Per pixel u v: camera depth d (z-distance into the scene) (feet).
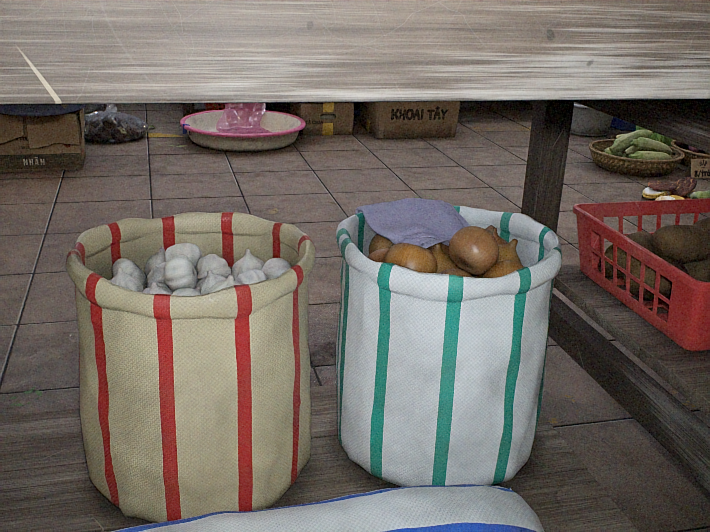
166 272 3.559
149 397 3.298
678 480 4.407
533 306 3.623
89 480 3.893
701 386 3.583
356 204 8.846
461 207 4.340
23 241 7.414
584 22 1.426
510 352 3.600
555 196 4.576
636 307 4.252
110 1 1.227
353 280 3.729
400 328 3.565
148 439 3.379
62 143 9.560
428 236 3.855
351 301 3.783
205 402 3.318
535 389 3.847
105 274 3.836
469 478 3.813
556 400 5.144
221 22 1.278
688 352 3.886
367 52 1.351
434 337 3.529
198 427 3.349
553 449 4.281
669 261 4.329
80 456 4.071
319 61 1.338
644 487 4.338
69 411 4.449
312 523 3.015
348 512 3.089
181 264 3.549
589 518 3.772
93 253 3.713
